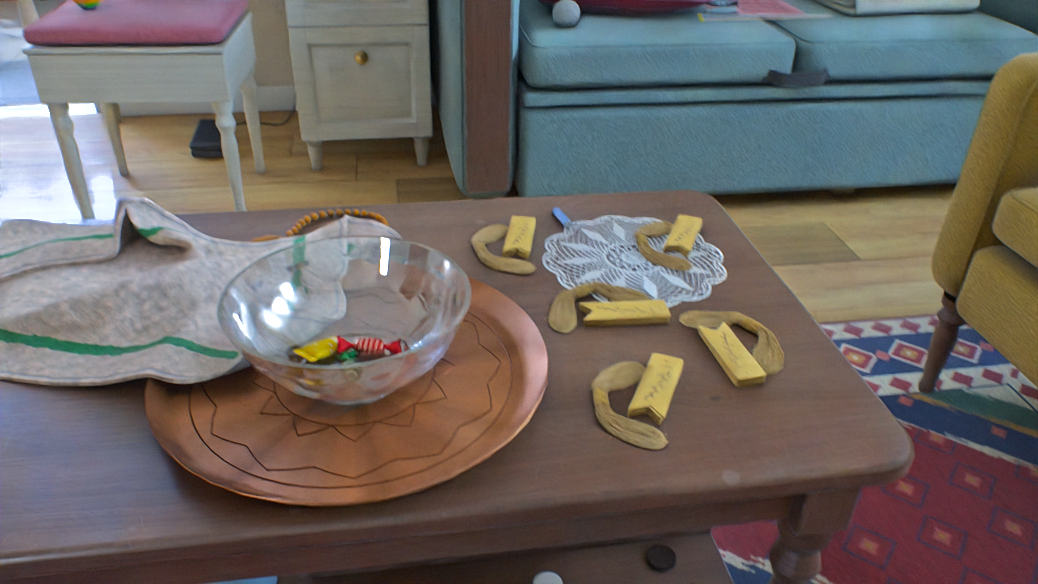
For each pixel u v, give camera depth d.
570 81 1.834
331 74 2.109
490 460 0.682
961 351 1.610
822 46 1.890
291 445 0.685
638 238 0.993
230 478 0.651
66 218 2.002
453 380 0.764
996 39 1.959
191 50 1.783
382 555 0.718
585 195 1.118
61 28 1.747
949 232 1.341
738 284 0.931
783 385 0.777
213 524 0.617
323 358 0.761
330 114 2.167
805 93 1.955
